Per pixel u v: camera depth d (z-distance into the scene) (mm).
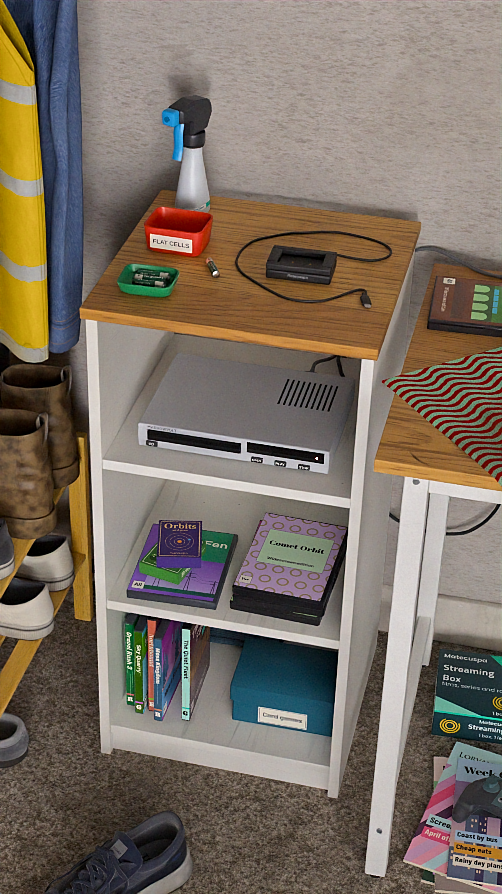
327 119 2219
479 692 2488
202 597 2247
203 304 1997
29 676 2571
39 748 2434
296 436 2103
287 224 2202
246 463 2120
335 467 2118
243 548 2370
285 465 2100
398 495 2544
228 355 2364
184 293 2020
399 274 2081
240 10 2162
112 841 2158
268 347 2387
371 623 2488
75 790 2362
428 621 2539
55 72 1885
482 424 1883
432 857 2251
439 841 2277
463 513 2533
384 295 2030
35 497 2271
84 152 2339
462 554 2578
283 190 2295
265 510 2454
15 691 2540
